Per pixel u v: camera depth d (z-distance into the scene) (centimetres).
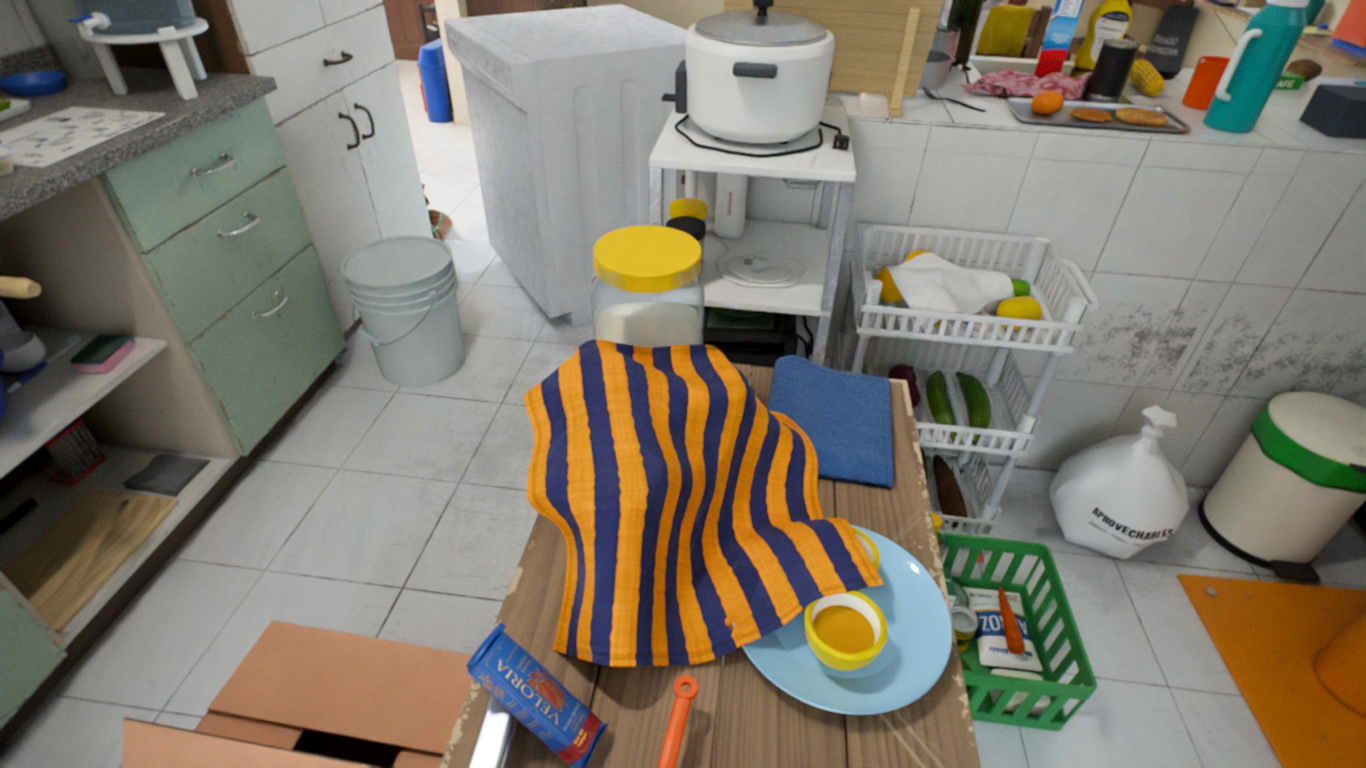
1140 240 152.8
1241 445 181.9
